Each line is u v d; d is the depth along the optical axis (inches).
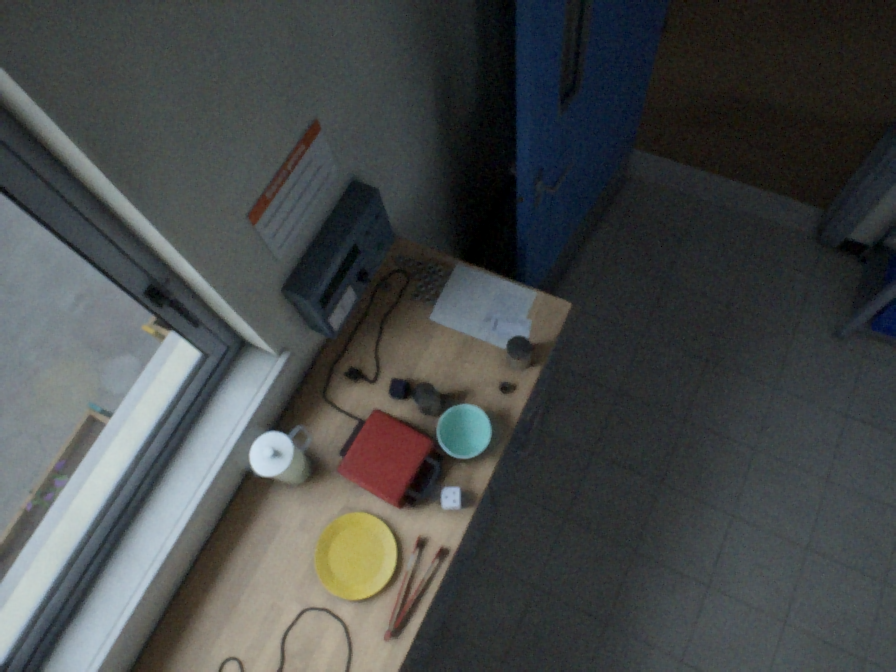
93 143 37.36
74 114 35.47
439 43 73.52
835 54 130.04
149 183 42.54
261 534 68.87
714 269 113.93
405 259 80.05
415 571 65.68
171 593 66.71
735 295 111.55
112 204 44.15
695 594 93.74
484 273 78.32
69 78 34.32
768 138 123.62
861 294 104.14
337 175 64.52
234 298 56.67
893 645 88.17
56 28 32.52
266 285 60.58
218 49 43.36
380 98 66.23
